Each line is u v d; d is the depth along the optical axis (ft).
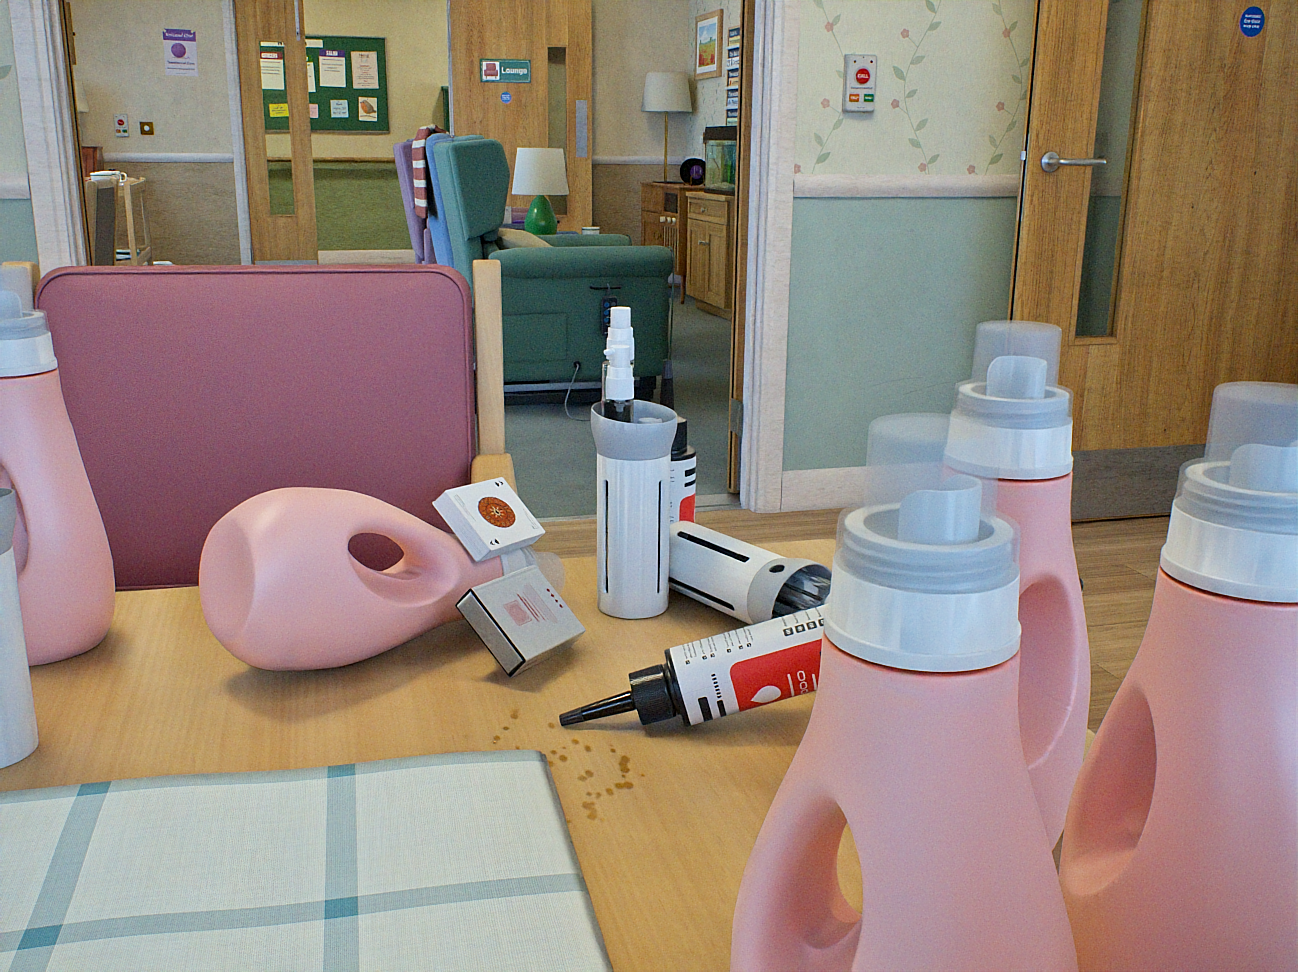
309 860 1.669
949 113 11.319
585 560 2.948
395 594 2.315
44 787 1.892
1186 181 10.929
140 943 1.479
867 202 11.341
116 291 4.389
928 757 1.008
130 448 4.441
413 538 2.339
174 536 4.515
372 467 4.563
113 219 15.147
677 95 29.346
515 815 1.786
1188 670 1.204
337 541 2.185
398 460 4.579
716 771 1.958
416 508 4.623
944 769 1.009
